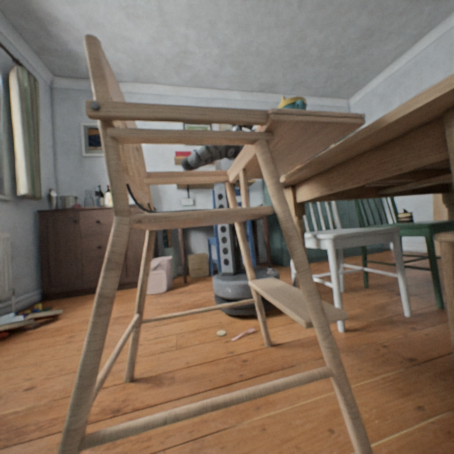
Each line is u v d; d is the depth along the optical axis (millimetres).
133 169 585
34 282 1916
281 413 551
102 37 1979
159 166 2657
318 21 2024
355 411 390
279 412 554
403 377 633
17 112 1727
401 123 458
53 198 2029
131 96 2640
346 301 1267
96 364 325
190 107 394
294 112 426
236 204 804
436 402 540
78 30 1894
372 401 561
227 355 831
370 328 932
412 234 1160
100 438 309
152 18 1851
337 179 750
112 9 1749
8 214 1693
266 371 717
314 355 779
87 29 1892
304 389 623
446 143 438
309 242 1134
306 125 451
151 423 325
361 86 3082
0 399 703
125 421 571
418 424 489
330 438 475
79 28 1877
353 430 388
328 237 948
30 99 1829
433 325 907
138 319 691
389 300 1220
